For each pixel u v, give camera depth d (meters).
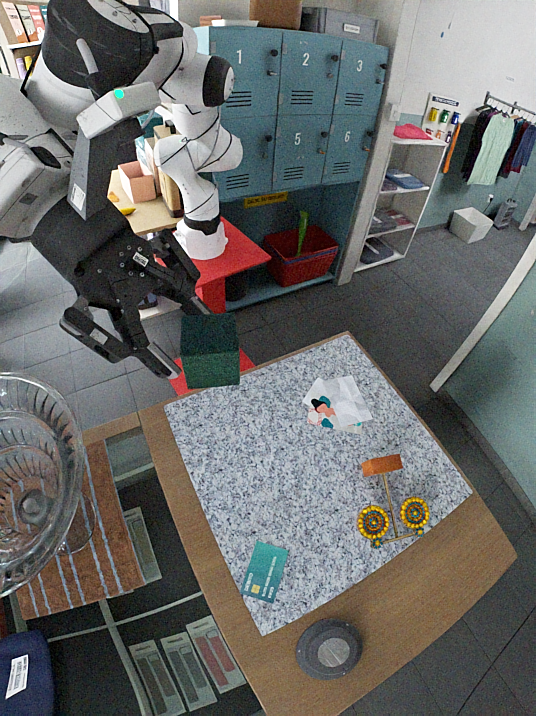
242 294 2.033
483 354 1.377
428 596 0.410
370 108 1.359
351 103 1.304
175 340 1.925
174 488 0.528
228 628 0.392
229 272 1.033
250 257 1.089
